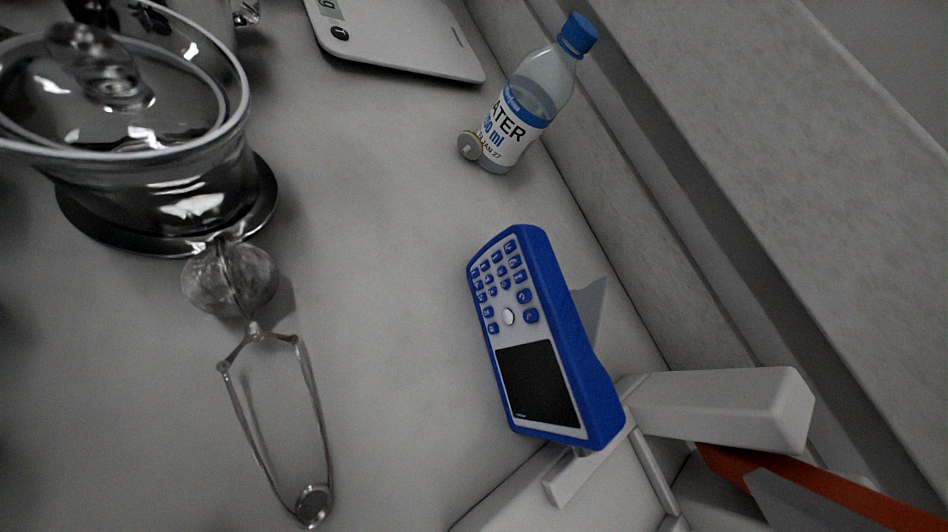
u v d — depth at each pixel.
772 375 0.187
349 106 0.272
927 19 0.175
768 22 0.197
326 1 0.291
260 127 0.222
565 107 0.367
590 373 0.157
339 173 0.237
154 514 0.125
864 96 0.172
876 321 0.187
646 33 0.256
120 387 0.136
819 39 0.181
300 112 0.244
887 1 0.184
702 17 0.223
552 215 0.350
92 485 0.121
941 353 0.170
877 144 0.172
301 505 0.147
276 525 0.141
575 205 0.383
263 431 0.152
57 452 0.120
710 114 0.232
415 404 0.192
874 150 0.174
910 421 0.184
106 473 0.124
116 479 0.124
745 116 0.216
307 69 0.267
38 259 0.140
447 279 0.243
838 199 0.189
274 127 0.227
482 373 0.223
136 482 0.127
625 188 0.327
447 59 0.352
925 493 0.214
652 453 0.231
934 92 0.178
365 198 0.239
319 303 0.190
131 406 0.135
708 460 0.204
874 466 0.231
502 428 0.213
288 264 0.191
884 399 0.191
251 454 0.147
